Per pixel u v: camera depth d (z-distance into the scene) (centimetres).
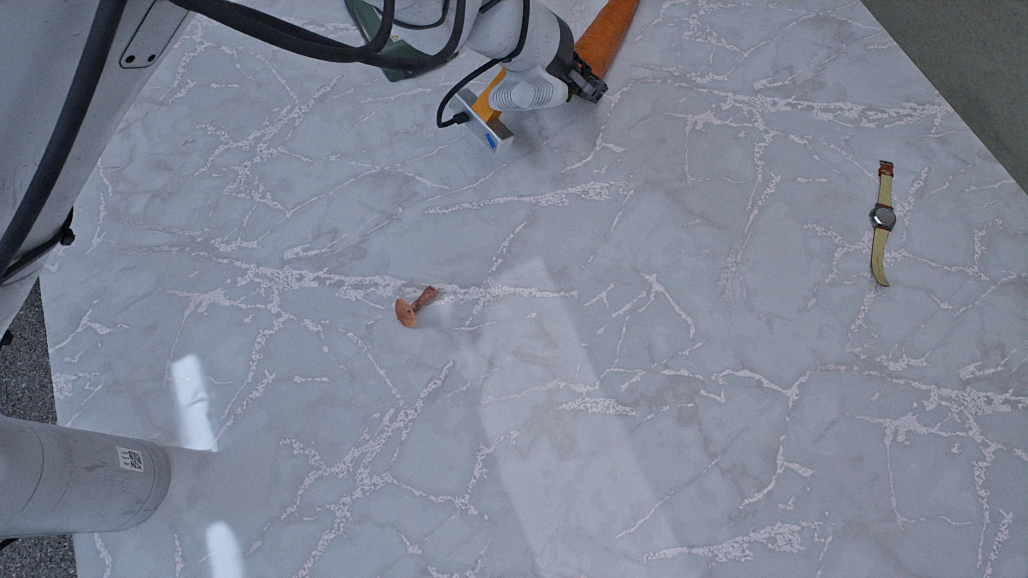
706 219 71.4
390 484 59.3
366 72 79.3
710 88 79.0
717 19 83.8
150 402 62.1
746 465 60.5
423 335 65.3
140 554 56.6
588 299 67.2
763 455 60.9
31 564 129.1
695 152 75.1
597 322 66.2
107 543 56.9
